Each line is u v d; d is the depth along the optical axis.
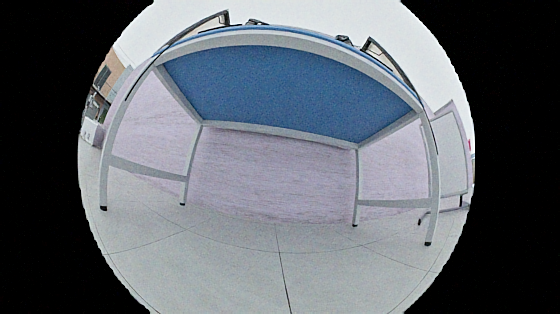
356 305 0.070
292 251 0.392
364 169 0.986
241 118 0.787
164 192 0.798
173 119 1.004
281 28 0.220
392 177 0.987
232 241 0.404
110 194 0.158
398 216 0.776
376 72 0.245
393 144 1.101
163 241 0.207
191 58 0.302
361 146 0.826
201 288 0.113
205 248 0.288
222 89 0.514
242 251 0.342
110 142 0.124
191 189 0.852
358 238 0.480
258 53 0.322
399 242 0.279
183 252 0.213
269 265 0.280
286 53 0.314
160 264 0.112
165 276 0.087
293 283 0.196
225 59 0.341
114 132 0.139
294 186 0.916
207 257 0.243
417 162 1.087
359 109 0.507
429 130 0.230
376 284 0.110
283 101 0.580
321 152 0.998
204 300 0.083
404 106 0.345
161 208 0.445
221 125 0.824
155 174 0.413
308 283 0.192
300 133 0.854
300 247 0.432
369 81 0.328
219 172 0.906
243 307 0.097
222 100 0.603
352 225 0.741
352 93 0.424
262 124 0.842
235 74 0.423
